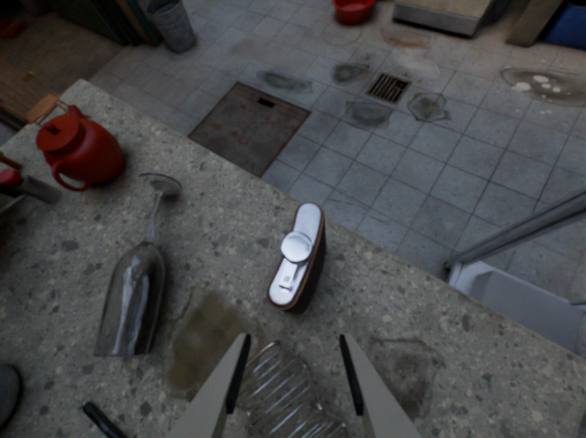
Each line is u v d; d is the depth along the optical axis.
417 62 1.539
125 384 0.300
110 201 0.403
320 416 0.261
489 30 1.545
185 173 0.401
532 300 0.793
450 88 1.434
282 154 1.436
